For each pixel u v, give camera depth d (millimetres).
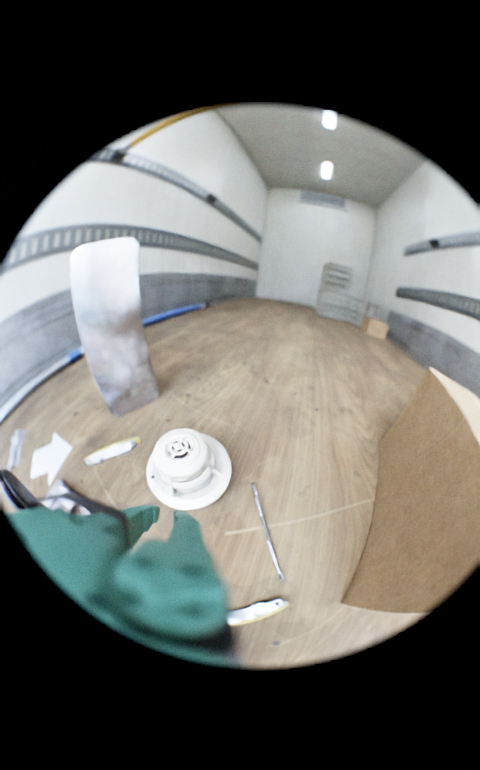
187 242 797
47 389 243
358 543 124
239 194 974
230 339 638
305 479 210
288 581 93
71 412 220
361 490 191
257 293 2591
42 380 244
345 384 446
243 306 1442
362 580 68
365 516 155
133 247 142
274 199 1550
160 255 668
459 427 77
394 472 166
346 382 457
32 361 202
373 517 147
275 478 209
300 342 704
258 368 462
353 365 575
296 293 2426
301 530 148
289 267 2214
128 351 222
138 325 217
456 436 77
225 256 1306
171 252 732
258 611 57
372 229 1418
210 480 175
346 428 301
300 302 2491
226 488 189
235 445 249
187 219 683
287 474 216
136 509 54
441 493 65
